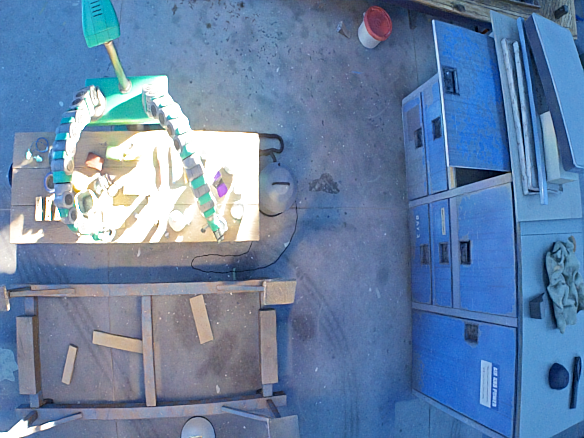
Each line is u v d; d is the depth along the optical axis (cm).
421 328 331.4
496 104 225.3
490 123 222.4
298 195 328.6
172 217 197.1
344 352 332.0
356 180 346.9
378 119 359.1
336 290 333.5
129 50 291.4
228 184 229.1
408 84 374.0
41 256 259.9
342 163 343.7
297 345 319.3
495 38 221.0
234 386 300.5
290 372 315.7
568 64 206.0
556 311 217.4
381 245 350.4
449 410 286.3
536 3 328.9
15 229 187.5
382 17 342.7
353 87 353.2
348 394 330.5
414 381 339.7
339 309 333.2
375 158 354.8
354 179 346.2
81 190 197.8
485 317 250.3
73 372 261.4
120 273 279.3
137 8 295.1
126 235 208.5
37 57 266.2
